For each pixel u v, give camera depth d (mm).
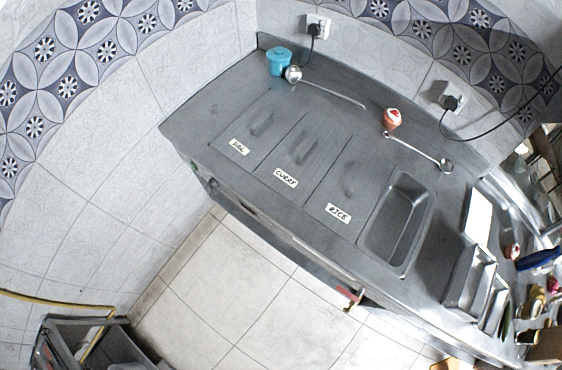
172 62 659
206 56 774
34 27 163
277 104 792
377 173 672
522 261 458
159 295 1284
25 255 368
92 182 612
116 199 761
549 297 352
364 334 1184
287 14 742
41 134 347
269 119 760
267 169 675
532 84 274
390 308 654
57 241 523
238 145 712
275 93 818
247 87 842
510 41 261
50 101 334
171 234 1284
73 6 233
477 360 792
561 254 317
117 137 633
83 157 534
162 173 950
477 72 431
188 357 1100
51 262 506
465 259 471
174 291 1306
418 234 586
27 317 347
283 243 1305
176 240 1375
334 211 619
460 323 445
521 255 509
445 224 599
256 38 937
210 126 756
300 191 645
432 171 685
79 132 479
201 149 714
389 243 675
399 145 729
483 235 550
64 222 539
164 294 1290
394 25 529
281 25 806
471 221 576
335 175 668
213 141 726
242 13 758
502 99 409
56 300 549
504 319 395
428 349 1067
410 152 717
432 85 598
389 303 607
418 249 569
